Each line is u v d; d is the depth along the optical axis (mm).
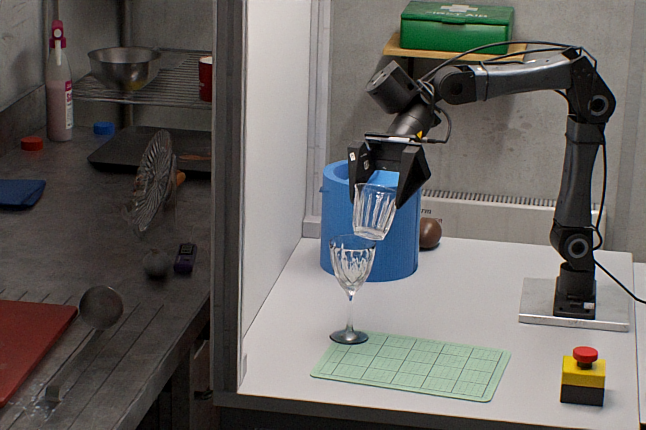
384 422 2466
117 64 3711
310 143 3200
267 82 2738
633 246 4183
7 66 3473
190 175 3306
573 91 2760
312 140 3197
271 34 2737
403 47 3929
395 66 2675
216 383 2501
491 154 4182
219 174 2390
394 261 2984
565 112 4108
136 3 4248
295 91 3018
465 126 4173
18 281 2709
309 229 3215
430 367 2604
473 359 2640
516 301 2909
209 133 3585
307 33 3097
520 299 2920
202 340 2925
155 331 2512
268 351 2659
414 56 3927
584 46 4046
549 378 2581
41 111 3656
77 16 3913
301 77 3071
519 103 4125
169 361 2437
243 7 2305
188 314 2584
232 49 2335
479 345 2706
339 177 3068
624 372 2612
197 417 2939
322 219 3028
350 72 4190
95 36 4068
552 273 3057
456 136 4186
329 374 2568
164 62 4071
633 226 4166
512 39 4077
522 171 4180
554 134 4132
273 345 2684
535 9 4041
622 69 4045
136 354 2423
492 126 4158
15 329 2469
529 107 4123
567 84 2712
